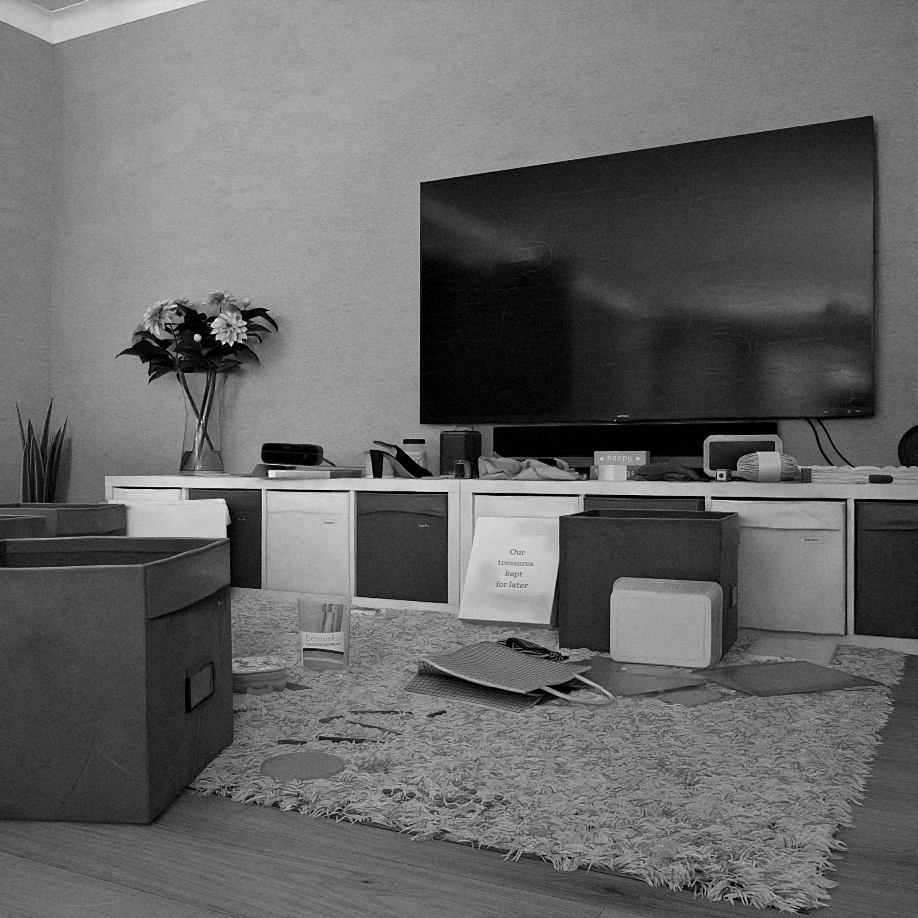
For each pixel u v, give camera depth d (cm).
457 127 338.6
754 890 102.5
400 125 349.2
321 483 313.9
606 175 306.3
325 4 364.7
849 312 273.3
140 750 122.0
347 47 360.0
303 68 369.1
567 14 320.2
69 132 426.9
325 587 312.8
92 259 419.7
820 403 276.6
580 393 309.8
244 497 328.8
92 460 418.7
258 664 192.3
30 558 156.6
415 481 297.9
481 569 270.7
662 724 164.1
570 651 227.7
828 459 280.0
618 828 118.8
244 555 329.1
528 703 176.7
